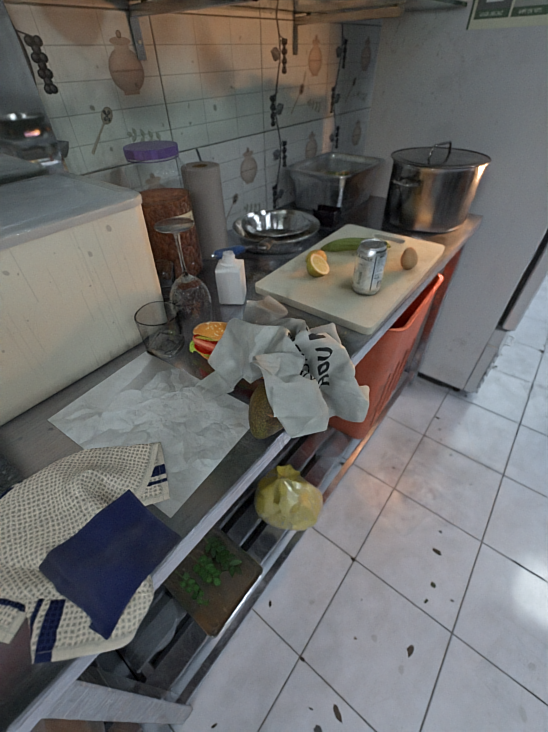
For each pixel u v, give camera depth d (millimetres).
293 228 1131
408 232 1111
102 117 757
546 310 2269
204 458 503
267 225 1146
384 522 1275
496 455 1472
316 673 970
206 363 661
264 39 998
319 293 805
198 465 495
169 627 943
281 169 1284
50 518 419
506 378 1813
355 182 1202
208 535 1119
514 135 1075
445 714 903
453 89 1106
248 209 1234
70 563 375
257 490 1127
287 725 895
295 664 986
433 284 1187
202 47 866
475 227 1167
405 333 1009
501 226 1226
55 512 422
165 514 444
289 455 1498
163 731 893
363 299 780
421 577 1139
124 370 651
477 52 1026
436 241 1053
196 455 507
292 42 1082
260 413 491
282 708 919
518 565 1158
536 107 1012
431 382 1794
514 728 881
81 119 728
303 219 1101
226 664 988
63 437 539
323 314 754
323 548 1213
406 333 1028
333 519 1288
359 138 1623
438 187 1004
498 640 1013
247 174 1161
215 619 952
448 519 1277
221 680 963
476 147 1149
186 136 931
